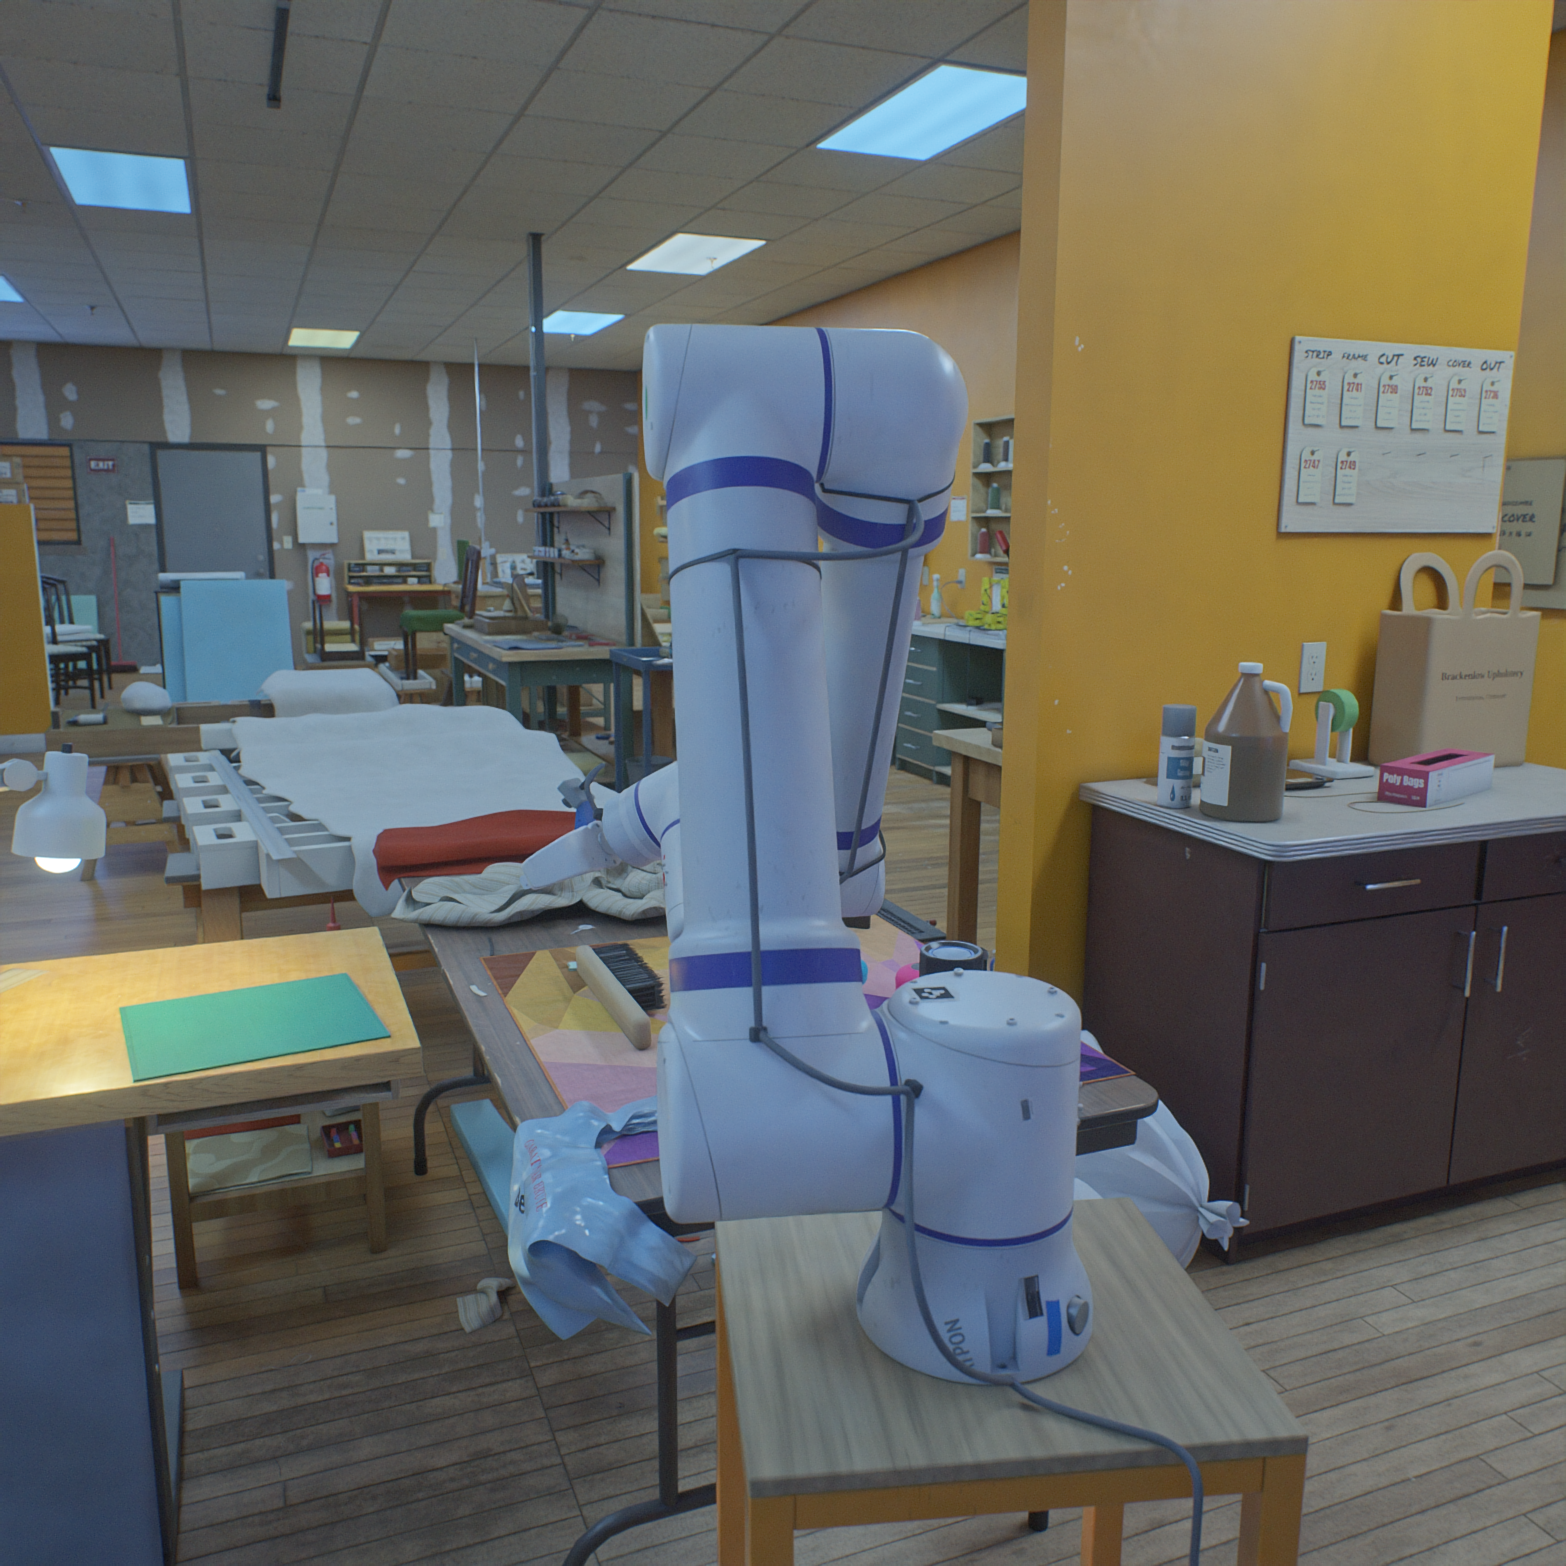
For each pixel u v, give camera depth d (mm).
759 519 1104
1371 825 2527
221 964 2044
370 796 3723
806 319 10082
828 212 7000
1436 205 3024
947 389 1160
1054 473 2777
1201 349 2858
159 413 12653
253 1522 1943
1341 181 2916
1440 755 2861
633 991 1893
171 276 8881
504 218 7143
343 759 4147
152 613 12960
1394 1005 2644
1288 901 2491
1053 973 3003
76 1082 1613
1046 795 2911
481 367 13668
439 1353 2340
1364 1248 2694
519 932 2294
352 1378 2271
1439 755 2858
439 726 4695
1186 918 2673
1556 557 4466
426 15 4283
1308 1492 2013
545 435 7713
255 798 3740
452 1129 3203
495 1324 2426
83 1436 1676
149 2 4187
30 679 8308
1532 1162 2886
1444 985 2687
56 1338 1644
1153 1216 2353
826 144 5728
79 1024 1798
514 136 5623
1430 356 3080
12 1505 1661
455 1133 3183
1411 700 3050
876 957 2166
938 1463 966
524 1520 1950
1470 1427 2160
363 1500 1988
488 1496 1997
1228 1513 1970
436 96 5099
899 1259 1094
